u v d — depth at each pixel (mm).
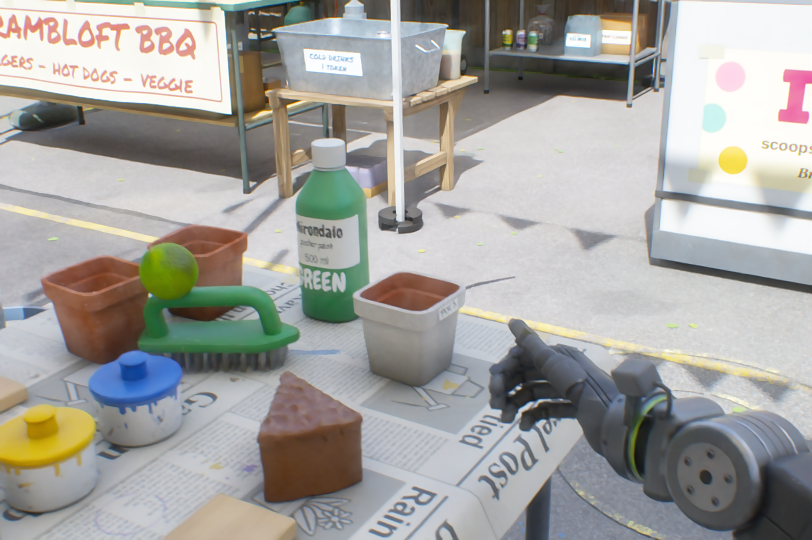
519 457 819
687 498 580
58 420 773
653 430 607
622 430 620
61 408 793
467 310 2805
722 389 2338
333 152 1012
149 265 901
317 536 713
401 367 922
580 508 1901
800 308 2776
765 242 2871
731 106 2792
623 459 621
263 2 3735
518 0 6333
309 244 1038
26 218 3704
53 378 956
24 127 5080
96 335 963
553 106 5427
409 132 4907
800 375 2397
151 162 4451
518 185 3988
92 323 956
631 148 4518
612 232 3420
